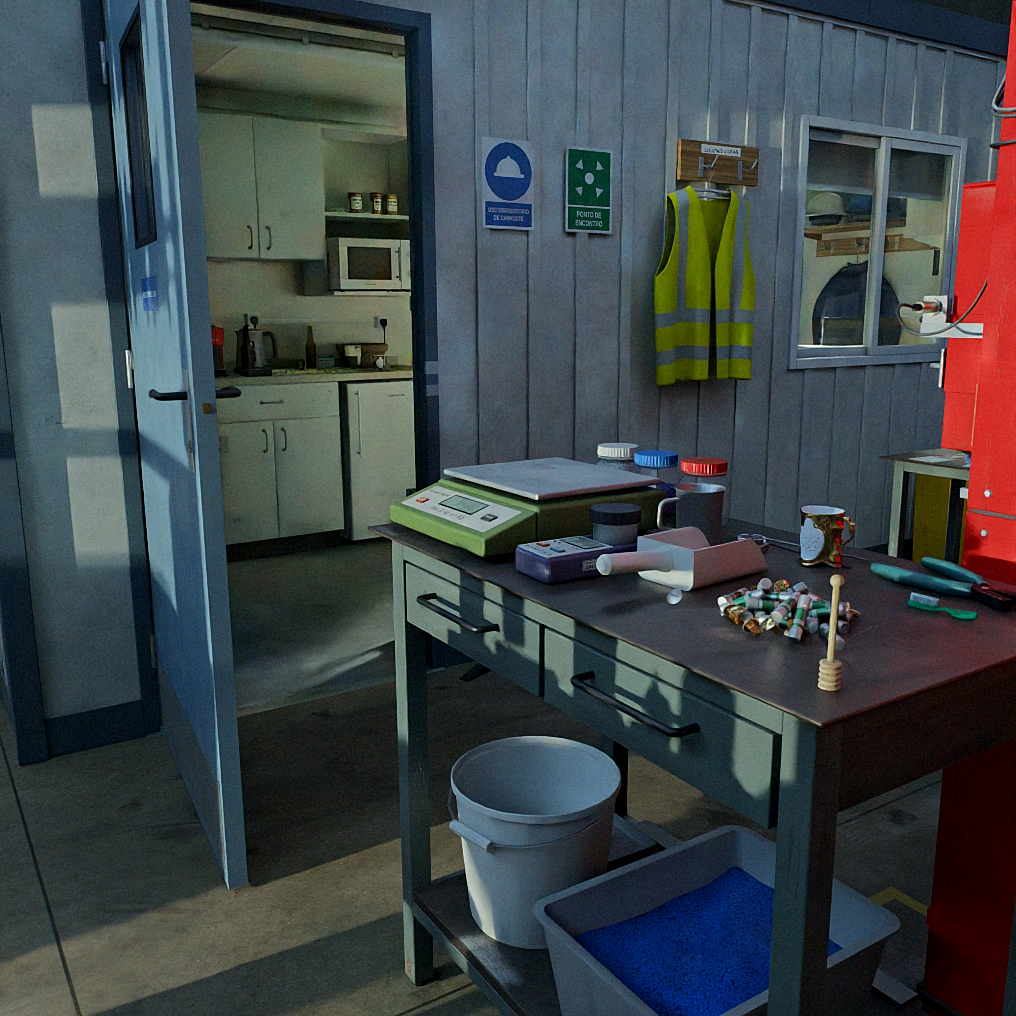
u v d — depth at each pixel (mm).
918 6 4031
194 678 2163
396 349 5581
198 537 1930
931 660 979
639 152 3414
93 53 2432
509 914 1528
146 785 2500
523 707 2975
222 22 3661
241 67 4421
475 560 1384
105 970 1797
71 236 2488
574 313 3378
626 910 1455
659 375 3507
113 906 1991
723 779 990
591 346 3441
